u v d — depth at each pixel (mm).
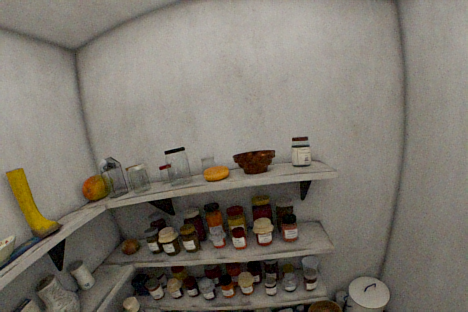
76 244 623
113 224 888
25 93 319
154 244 775
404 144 767
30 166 399
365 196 891
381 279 1118
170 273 1076
